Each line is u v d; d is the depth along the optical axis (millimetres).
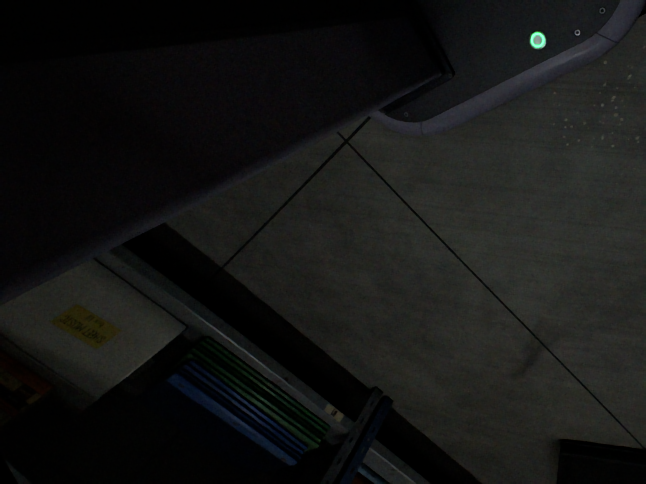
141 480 1144
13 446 1000
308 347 1329
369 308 1141
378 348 1234
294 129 246
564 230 843
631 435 1151
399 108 508
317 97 272
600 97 686
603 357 1013
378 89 338
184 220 1136
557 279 916
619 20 400
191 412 1106
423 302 1070
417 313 1100
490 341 1086
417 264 1001
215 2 227
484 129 768
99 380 942
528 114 732
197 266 1238
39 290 937
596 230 824
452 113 495
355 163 885
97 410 1147
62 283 970
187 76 199
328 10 313
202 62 209
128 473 1133
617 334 960
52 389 942
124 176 164
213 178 194
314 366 1383
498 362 1125
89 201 153
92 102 164
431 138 806
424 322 1113
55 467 1043
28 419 1048
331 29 309
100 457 1110
